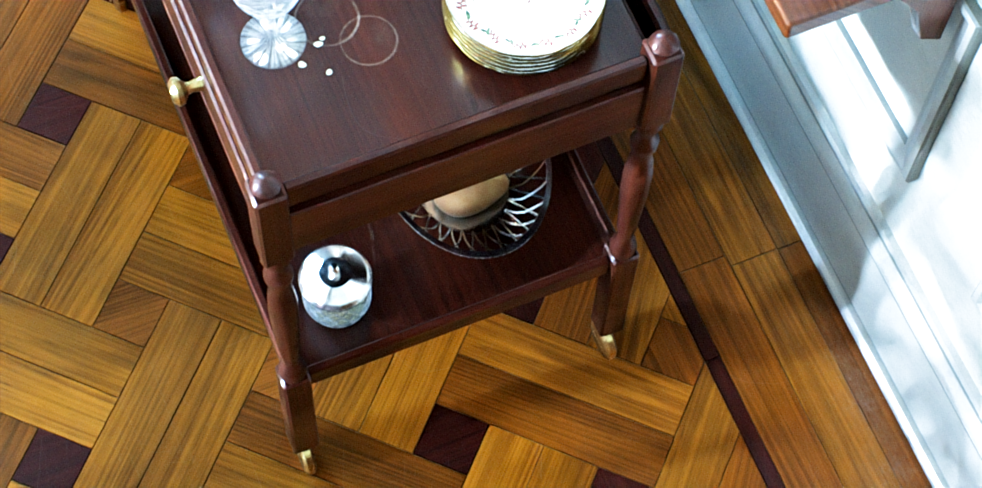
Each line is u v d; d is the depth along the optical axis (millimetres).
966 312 2595
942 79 2388
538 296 2612
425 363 2870
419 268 2632
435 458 2815
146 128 3002
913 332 2723
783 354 2894
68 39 3057
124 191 2960
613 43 2210
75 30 3063
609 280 2646
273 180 2061
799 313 2920
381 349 2555
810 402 2866
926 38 2330
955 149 2457
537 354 2881
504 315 2903
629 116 2253
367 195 2164
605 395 2860
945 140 2475
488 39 2147
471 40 2152
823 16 2076
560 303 2913
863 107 2674
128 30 3066
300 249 2637
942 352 2683
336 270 2507
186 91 2222
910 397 2821
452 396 2852
